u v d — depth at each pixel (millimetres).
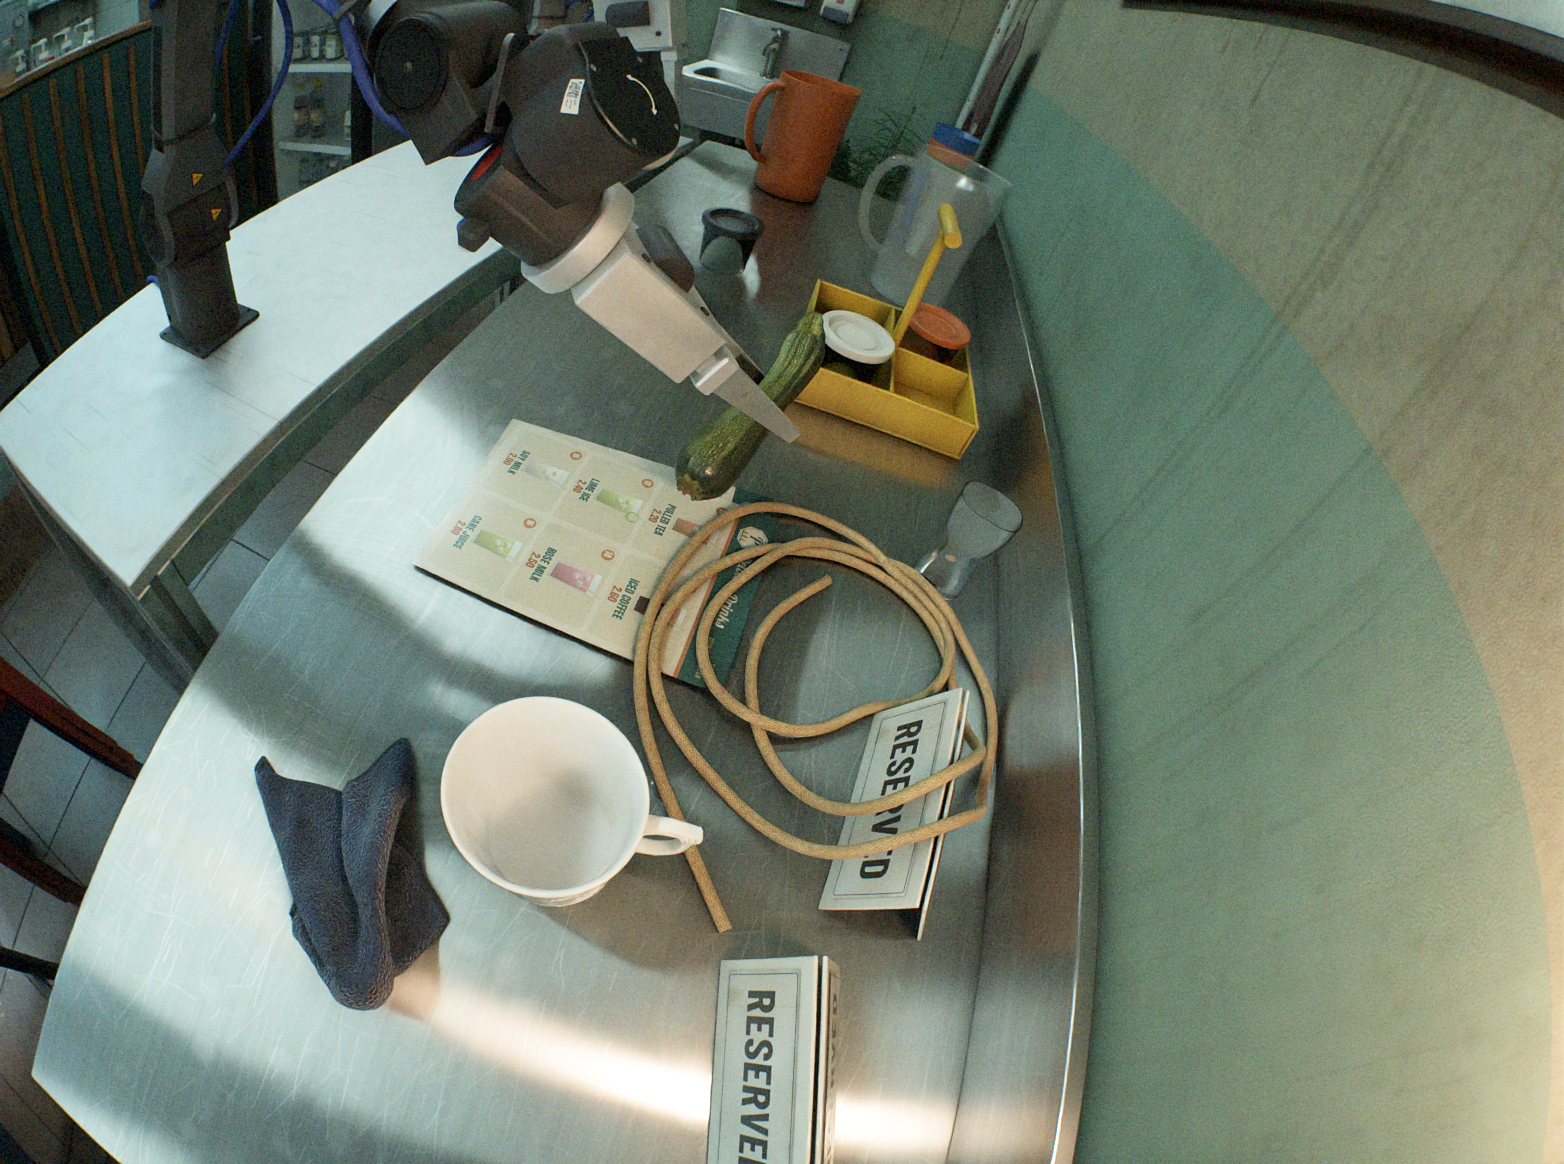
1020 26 913
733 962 278
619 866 225
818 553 465
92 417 340
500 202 248
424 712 322
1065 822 299
